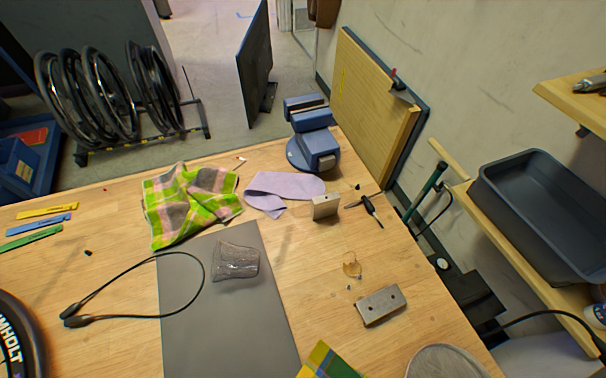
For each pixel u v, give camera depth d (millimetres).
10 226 555
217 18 3162
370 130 1675
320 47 2185
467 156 1129
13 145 1531
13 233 542
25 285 489
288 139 739
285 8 2838
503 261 1108
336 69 1874
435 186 1236
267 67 2225
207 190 602
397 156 1484
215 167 633
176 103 2050
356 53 1576
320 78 2361
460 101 1085
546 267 673
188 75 2453
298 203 617
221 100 2258
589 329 450
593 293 674
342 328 468
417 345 458
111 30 1699
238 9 3333
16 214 572
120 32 1724
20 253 523
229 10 3305
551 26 742
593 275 629
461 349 431
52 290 485
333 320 475
